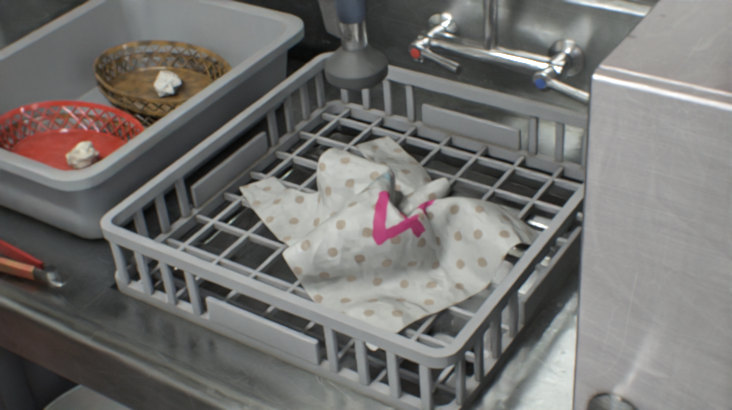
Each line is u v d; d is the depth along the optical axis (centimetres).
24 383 199.1
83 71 177.6
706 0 80.6
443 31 160.6
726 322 78.0
